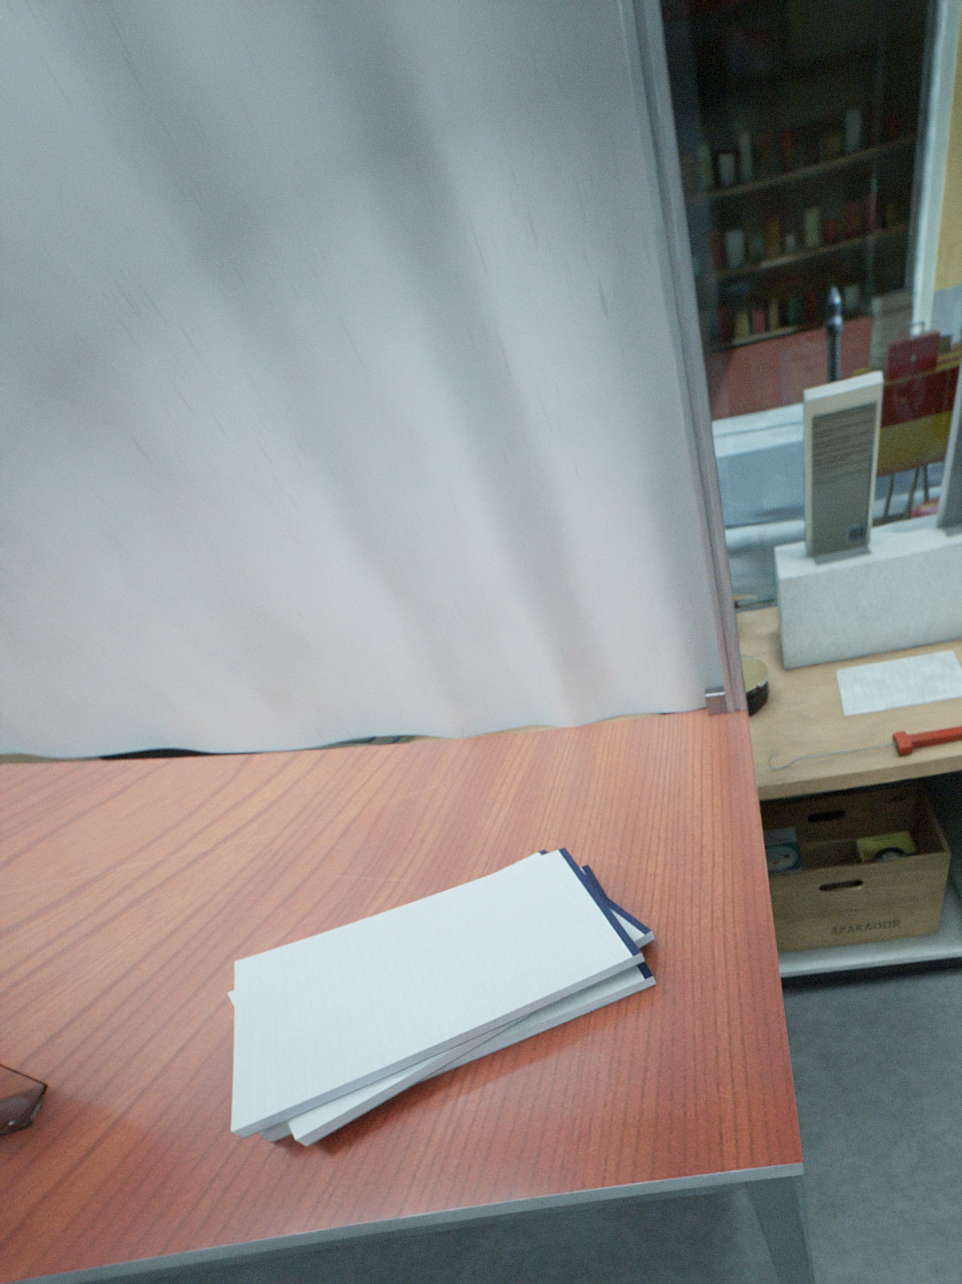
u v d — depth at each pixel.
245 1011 0.490
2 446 0.713
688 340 0.629
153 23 0.570
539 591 0.779
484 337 0.656
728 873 0.602
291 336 0.657
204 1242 0.394
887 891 1.360
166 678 0.851
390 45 0.569
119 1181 0.434
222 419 0.695
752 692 1.208
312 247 0.623
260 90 0.577
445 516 0.740
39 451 0.714
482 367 0.665
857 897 1.369
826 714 1.207
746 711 0.859
